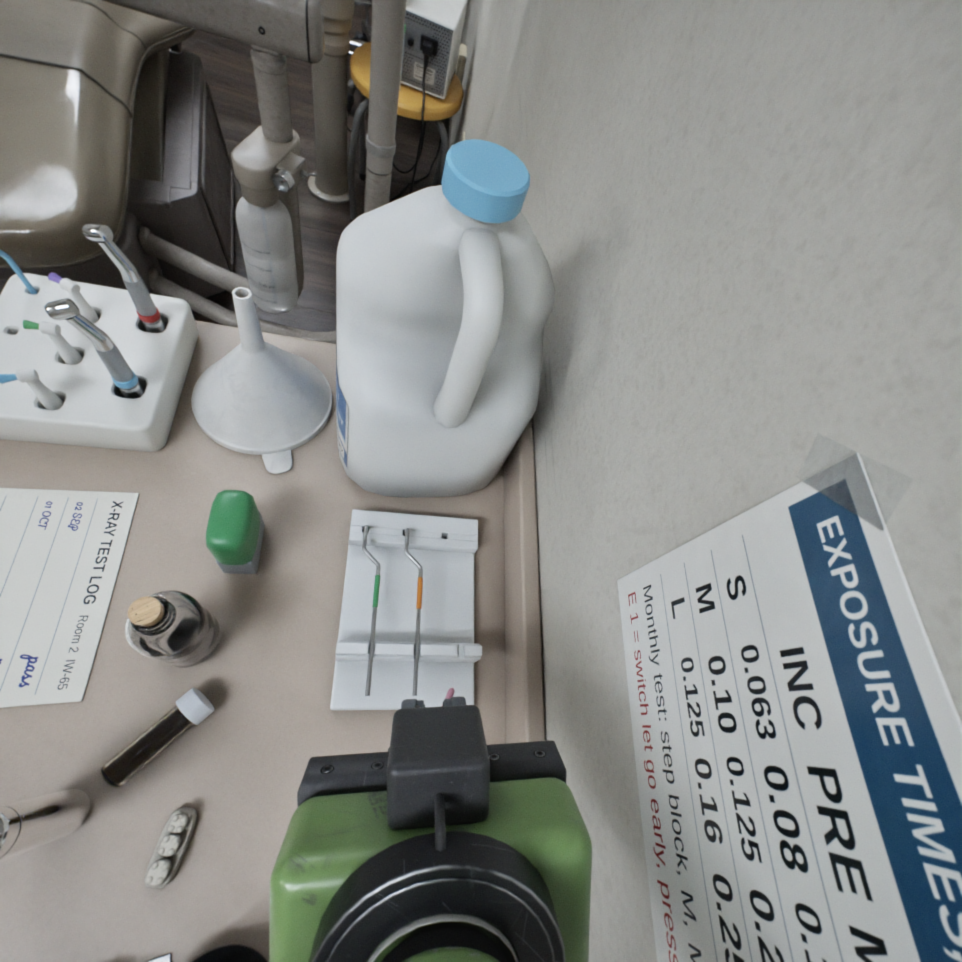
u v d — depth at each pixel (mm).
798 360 175
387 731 365
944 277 132
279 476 426
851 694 140
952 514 123
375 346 334
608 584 289
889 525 137
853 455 148
